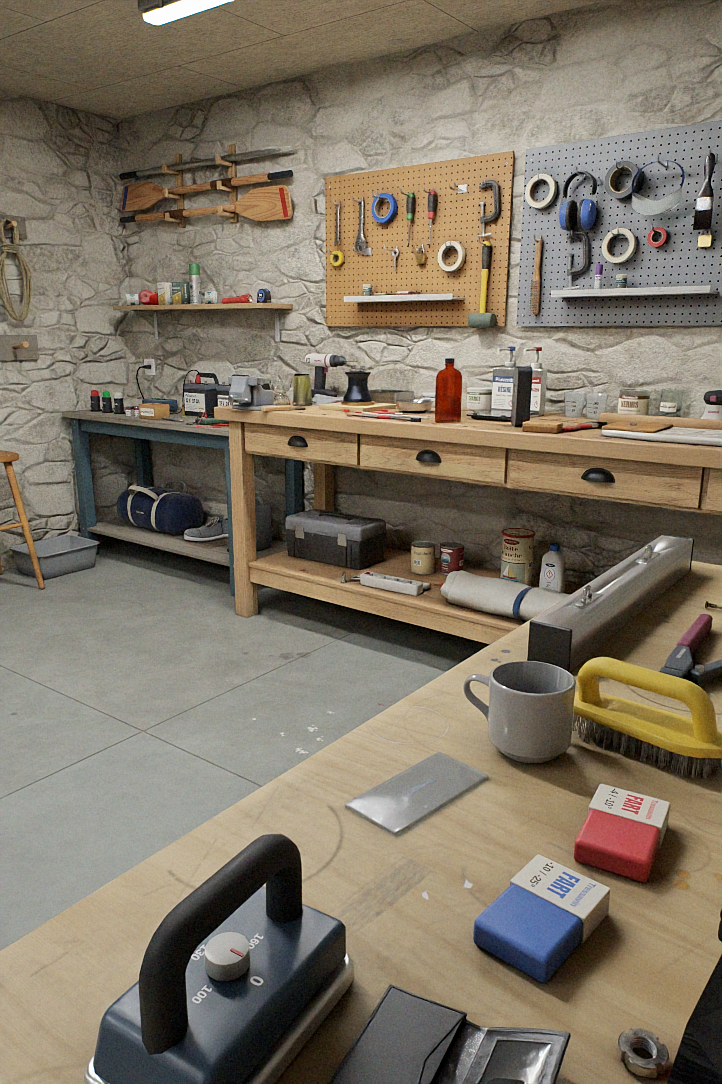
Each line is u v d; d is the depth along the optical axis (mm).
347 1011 492
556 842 654
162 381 4442
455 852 641
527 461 2517
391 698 2708
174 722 2538
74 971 522
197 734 2463
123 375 4506
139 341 4491
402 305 3378
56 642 3182
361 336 3567
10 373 3985
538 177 2868
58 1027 481
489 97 2998
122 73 3476
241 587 3438
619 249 2801
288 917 501
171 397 4424
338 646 3151
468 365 3273
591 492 2410
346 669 2937
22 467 4113
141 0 2694
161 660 3012
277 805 703
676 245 2688
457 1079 446
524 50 2887
